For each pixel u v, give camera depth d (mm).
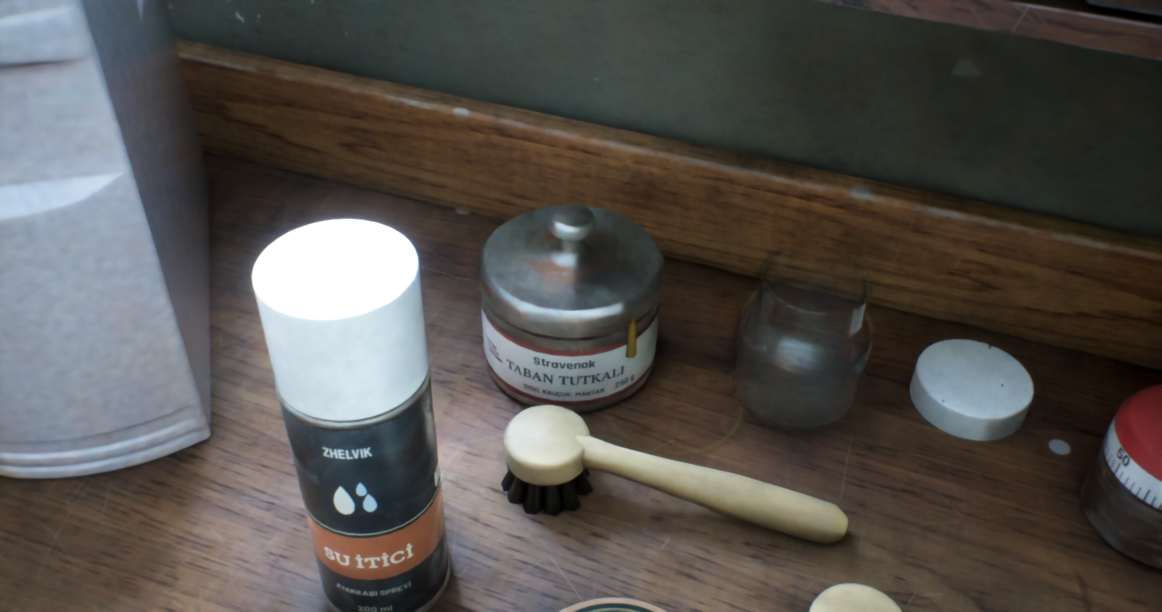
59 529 464
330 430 358
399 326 342
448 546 464
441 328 572
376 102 622
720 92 582
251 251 616
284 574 450
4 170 395
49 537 460
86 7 374
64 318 431
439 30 616
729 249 606
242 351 553
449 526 472
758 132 590
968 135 551
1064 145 538
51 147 395
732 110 587
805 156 589
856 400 541
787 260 598
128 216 420
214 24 664
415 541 408
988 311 577
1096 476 477
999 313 575
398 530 398
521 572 455
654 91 595
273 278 339
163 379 471
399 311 339
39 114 386
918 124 556
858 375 556
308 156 665
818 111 570
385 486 380
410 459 380
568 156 602
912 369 561
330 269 343
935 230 557
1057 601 454
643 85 595
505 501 484
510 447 465
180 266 495
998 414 515
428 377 375
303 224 638
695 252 615
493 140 612
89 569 449
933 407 525
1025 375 537
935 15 346
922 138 560
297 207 651
